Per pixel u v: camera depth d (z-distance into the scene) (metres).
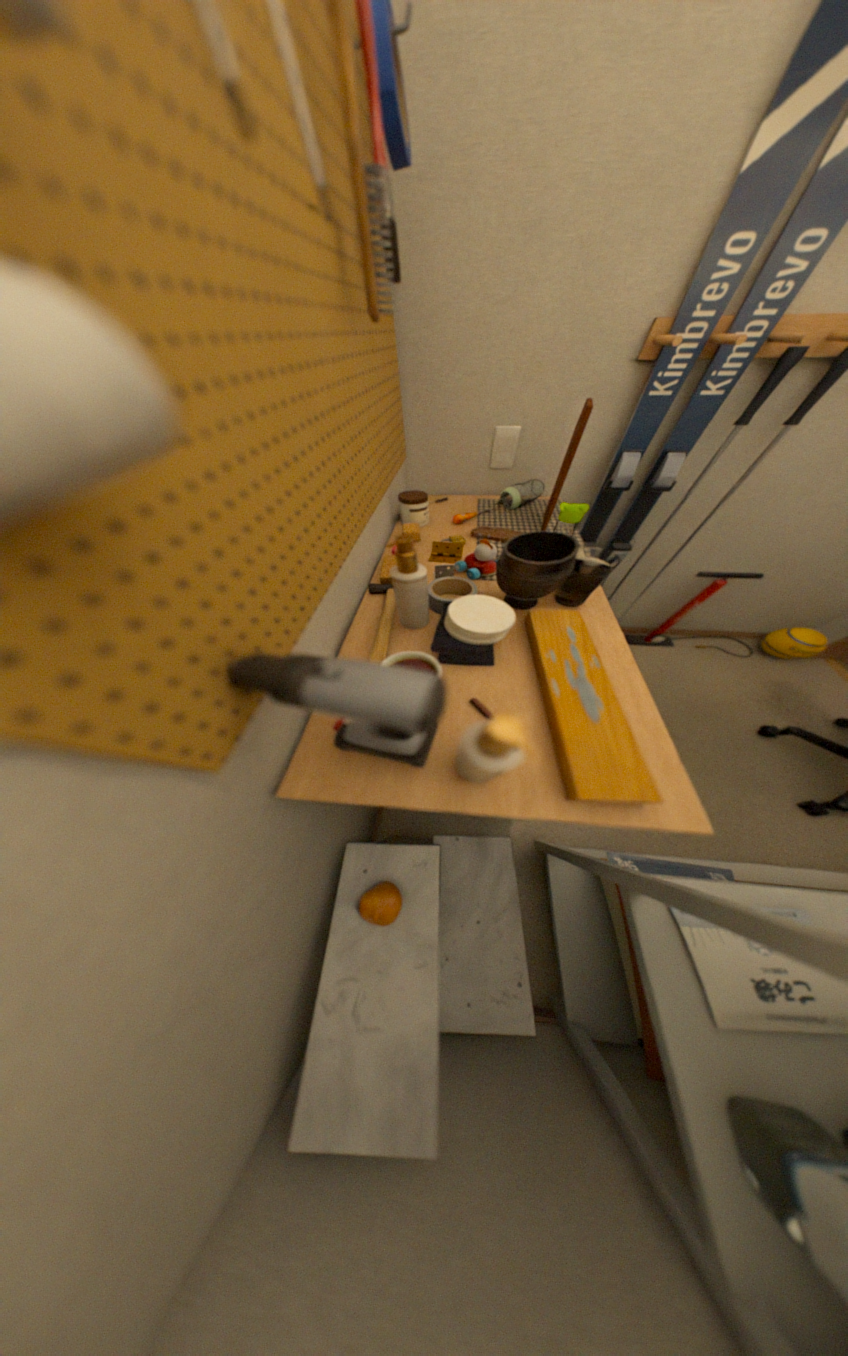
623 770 0.331
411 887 0.541
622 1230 0.349
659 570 1.216
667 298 0.588
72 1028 0.175
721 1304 0.291
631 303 0.597
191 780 0.243
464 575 0.659
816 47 0.385
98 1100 0.194
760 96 0.421
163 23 0.162
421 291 0.604
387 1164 0.393
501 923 0.673
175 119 0.172
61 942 0.166
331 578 0.436
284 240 0.272
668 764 0.369
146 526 0.176
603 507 0.924
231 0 0.199
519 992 0.603
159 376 0.176
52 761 0.155
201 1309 0.272
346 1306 0.280
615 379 0.702
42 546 0.133
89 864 0.176
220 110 0.199
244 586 0.261
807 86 0.407
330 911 0.612
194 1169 0.287
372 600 0.603
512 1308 0.287
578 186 0.491
